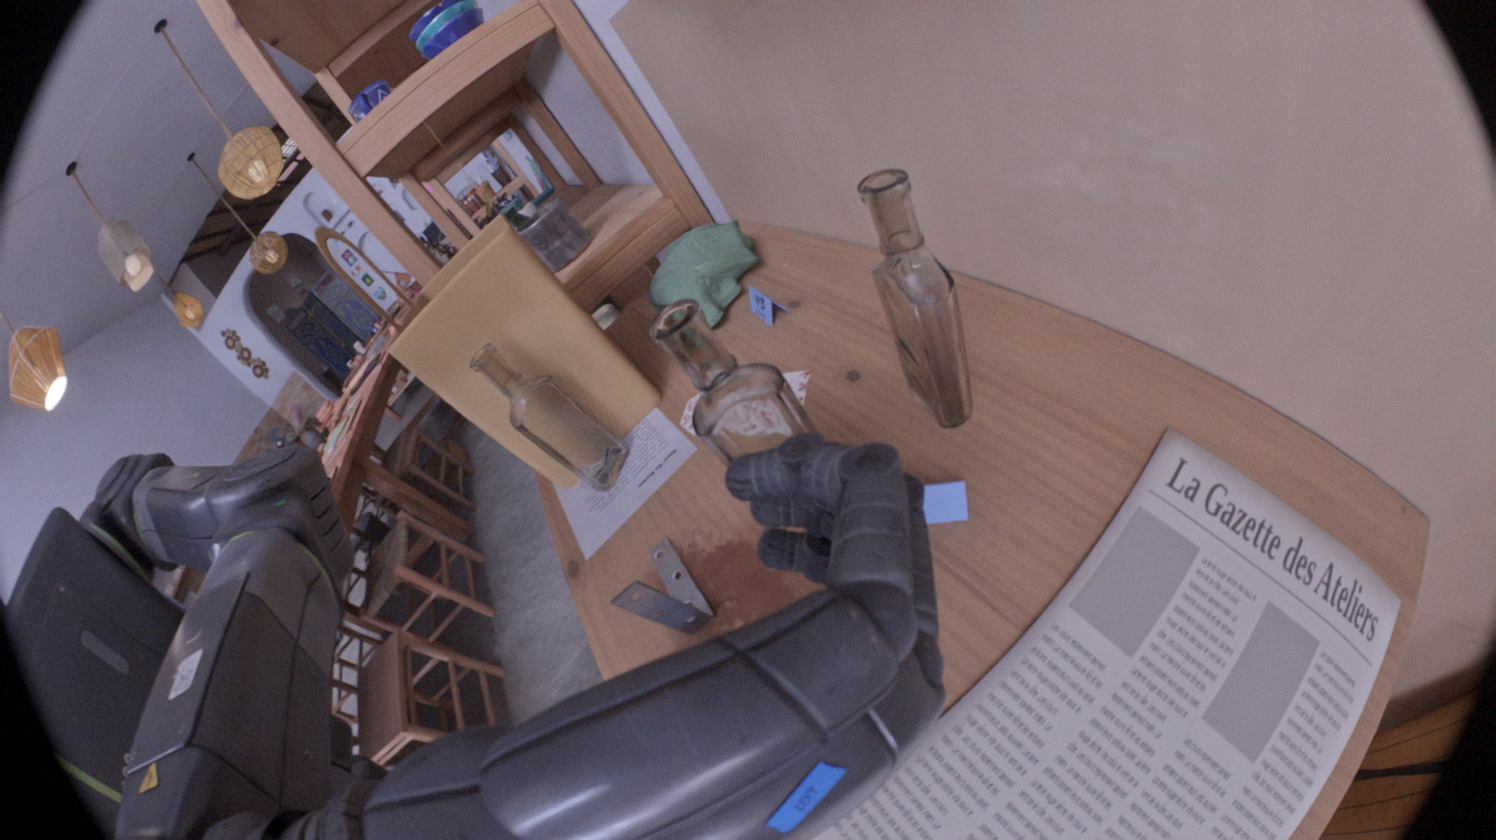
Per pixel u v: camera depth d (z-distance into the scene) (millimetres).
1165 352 203
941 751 145
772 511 137
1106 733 114
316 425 4380
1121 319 221
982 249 288
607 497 349
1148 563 147
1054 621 157
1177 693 106
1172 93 105
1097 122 149
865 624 54
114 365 1290
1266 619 95
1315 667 64
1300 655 73
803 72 280
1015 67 162
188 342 2598
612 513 335
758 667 50
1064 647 148
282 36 290
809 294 396
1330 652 61
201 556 144
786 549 142
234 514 128
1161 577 140
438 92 367
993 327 278
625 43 410
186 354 2515
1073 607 156
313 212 3496
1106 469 187
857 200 363
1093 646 141
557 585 1403
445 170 1154
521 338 300
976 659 168
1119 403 202
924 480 238
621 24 380
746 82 336
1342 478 95
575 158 939
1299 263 94
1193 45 81
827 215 418
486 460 2227
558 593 1378
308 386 4142
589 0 373
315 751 67
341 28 423
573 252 617
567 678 1140
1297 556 97
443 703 1150
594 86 477
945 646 178
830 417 298
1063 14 119
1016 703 143
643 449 366
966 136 224
